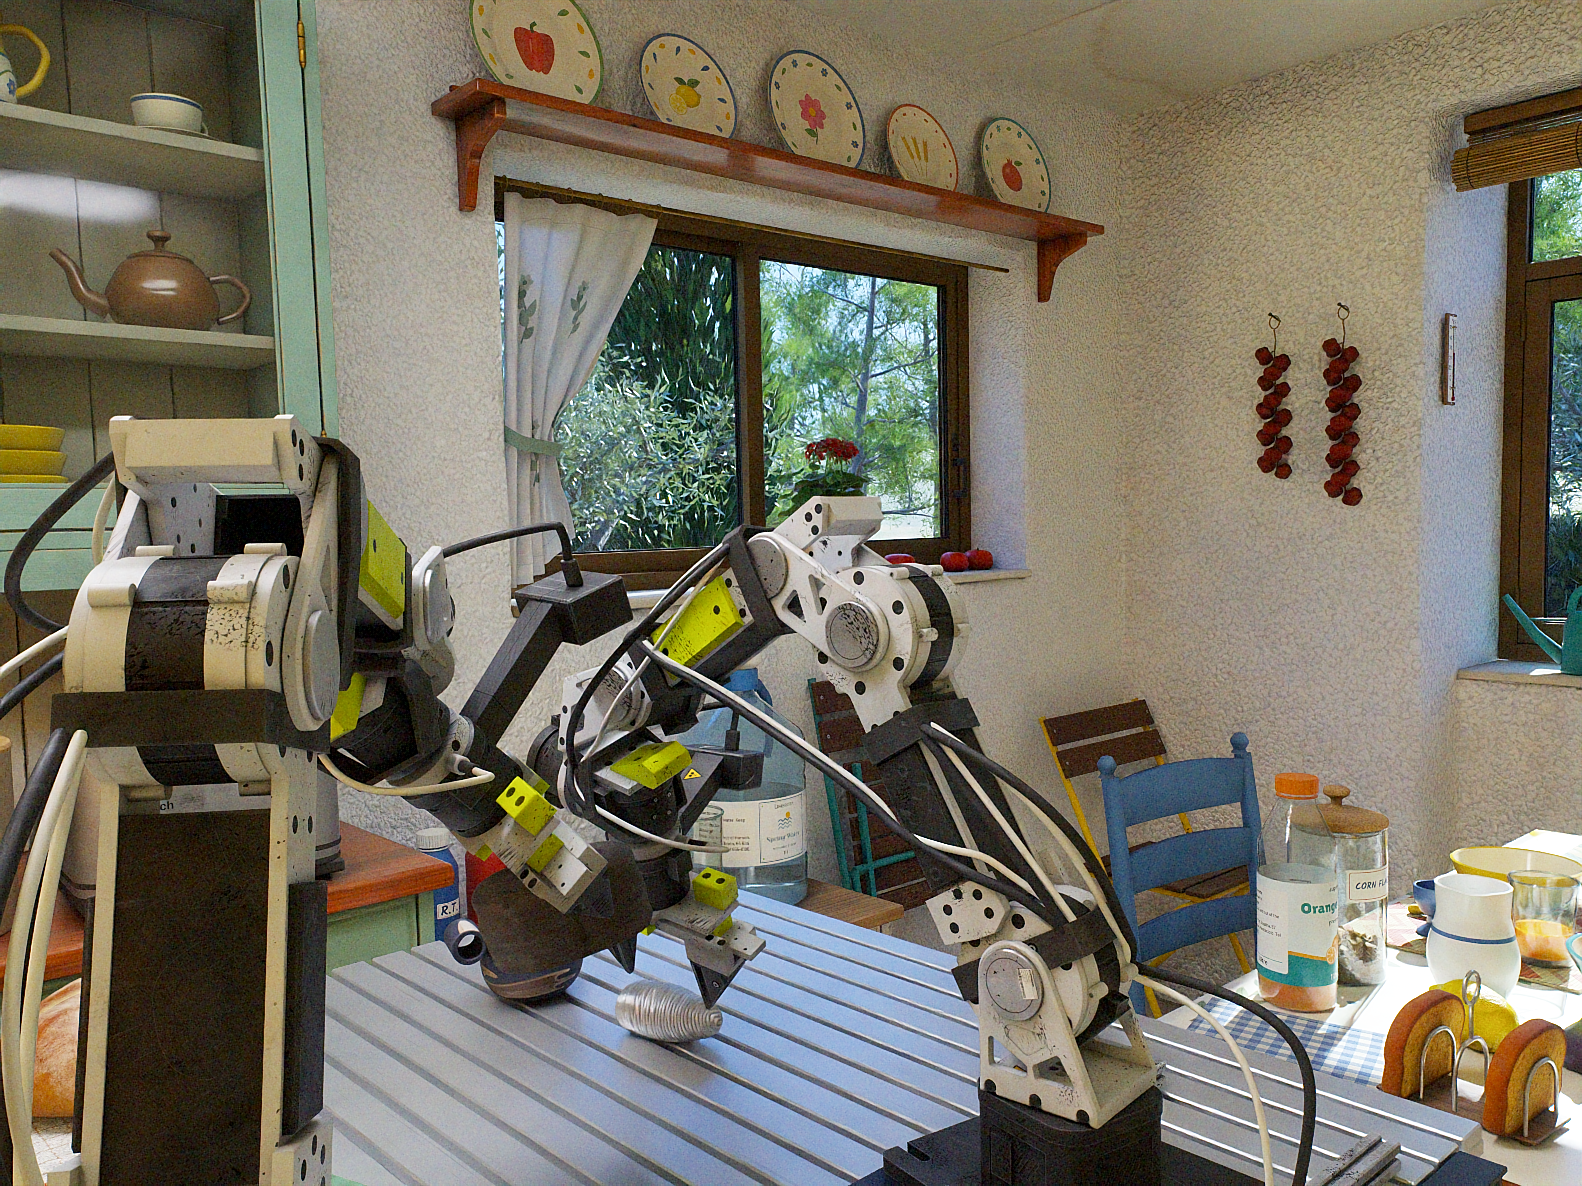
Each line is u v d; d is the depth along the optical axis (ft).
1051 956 2.366
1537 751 9.553
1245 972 10.274
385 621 2.124
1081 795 10.871
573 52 7.181
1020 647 10.234
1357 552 9.670
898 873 8.870
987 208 8.987
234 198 5.899
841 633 2.611
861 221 8.877
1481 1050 4.167
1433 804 9.674
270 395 5.857
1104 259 10.805
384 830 6.674
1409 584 9.404
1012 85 9.900
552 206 7.336
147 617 1.413
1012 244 9.978
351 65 6.416
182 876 1.469
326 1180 1.533
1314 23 8.965
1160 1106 2.427
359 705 2.349
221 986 1.453
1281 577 10.128
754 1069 3.362
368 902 4.906
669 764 3.098
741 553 2.765
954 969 2.515
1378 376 9.475
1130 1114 2.376
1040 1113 2.383
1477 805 9.889
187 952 1.456
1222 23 8.906
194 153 5.191
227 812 1.486
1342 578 9.767
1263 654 10.280
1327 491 9.657
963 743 2.452
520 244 7.289
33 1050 1.278
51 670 1.856
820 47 8.534
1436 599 9.575
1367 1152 2.774
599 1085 3.306
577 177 7.573
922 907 9.547
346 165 6.412
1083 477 10.726
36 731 5.521
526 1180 2.832
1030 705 10.350
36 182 5.453
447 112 6.649
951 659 2.663
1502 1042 3.596
